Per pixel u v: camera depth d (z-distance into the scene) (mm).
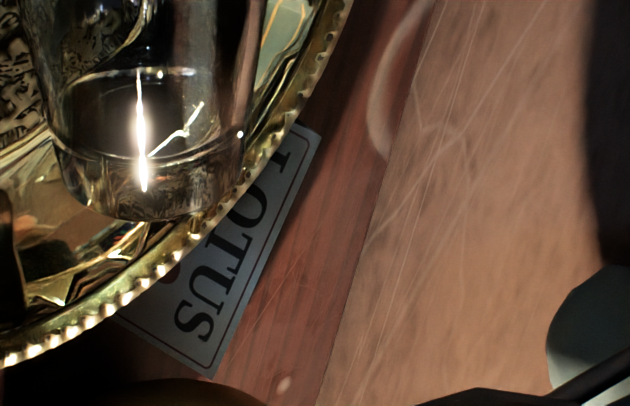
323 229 379
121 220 287
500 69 365
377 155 381
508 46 362
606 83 345
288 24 290
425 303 397
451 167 382
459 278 387
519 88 362
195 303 310
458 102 376
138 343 345
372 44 355
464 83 374
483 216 378
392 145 385
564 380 195
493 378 386
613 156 348
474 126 374
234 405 318
